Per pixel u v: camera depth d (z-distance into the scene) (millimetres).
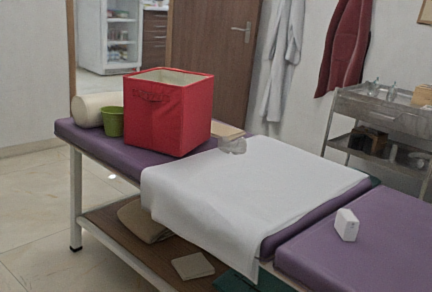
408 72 2588
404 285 1095
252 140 1938
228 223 1263
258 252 1220
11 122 2985
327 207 1437
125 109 1673
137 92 1625
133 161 1595
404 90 2580
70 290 1902
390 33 2613
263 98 3228
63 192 2671
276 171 1645
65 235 2264
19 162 2992
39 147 3184
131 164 1586
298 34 2961
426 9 2451
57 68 3091
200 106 1702
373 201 1507
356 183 1628
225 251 1278
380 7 2624
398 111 2240
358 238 1270
